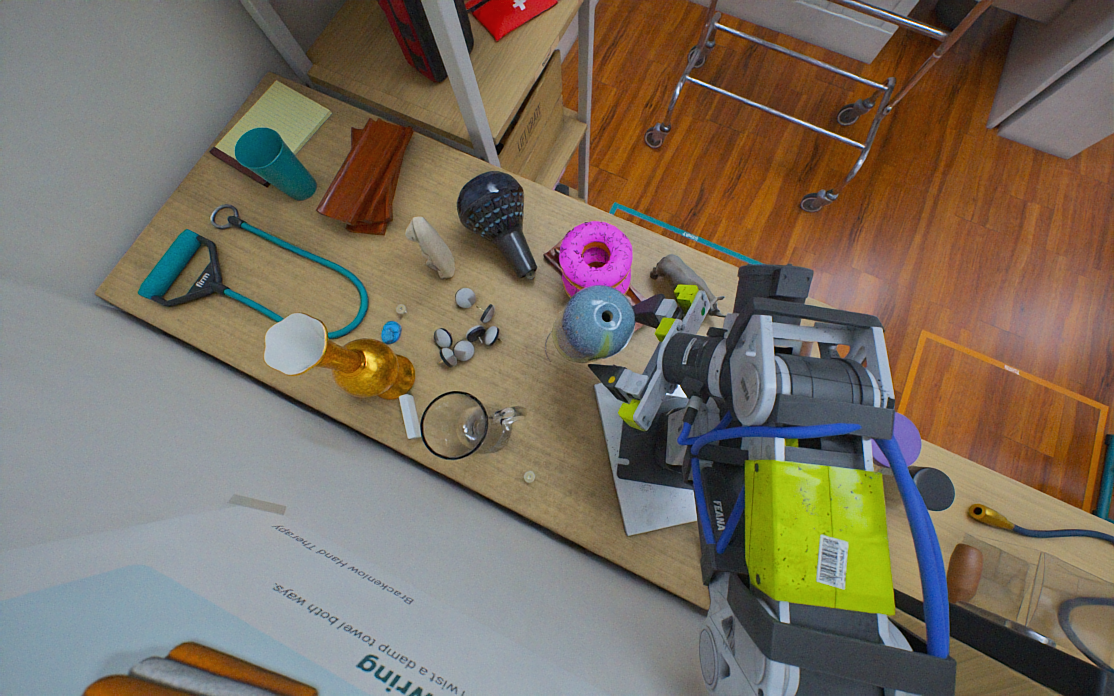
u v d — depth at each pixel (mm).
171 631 149
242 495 274
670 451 444
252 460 335
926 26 1086
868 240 1532
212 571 188
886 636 197
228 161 633
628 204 1574
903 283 1492
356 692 161
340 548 260
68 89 498
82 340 424
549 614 318
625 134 1646
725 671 244
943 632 182
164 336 614
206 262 603
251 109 655
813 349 566
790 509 211
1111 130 1460
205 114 640
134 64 542
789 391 222
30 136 487
